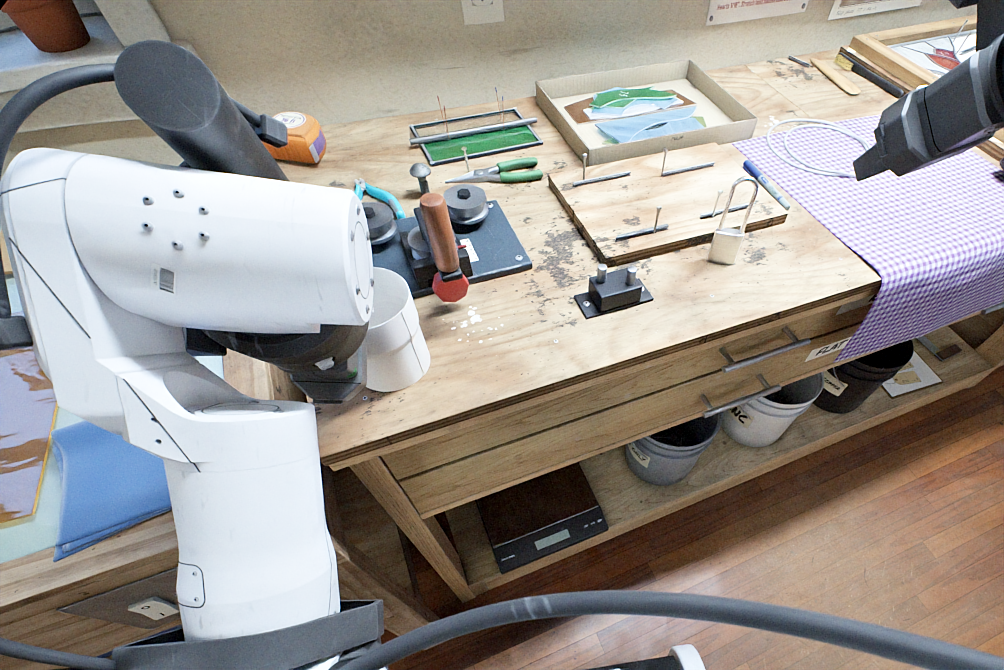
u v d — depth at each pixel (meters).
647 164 0.776
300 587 0.250
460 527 1.242
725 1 0.924
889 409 1.528
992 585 1.374
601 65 0.924
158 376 0.221
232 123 0.208
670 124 0.860
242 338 0.269
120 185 0.190
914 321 0.813
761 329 0.667
